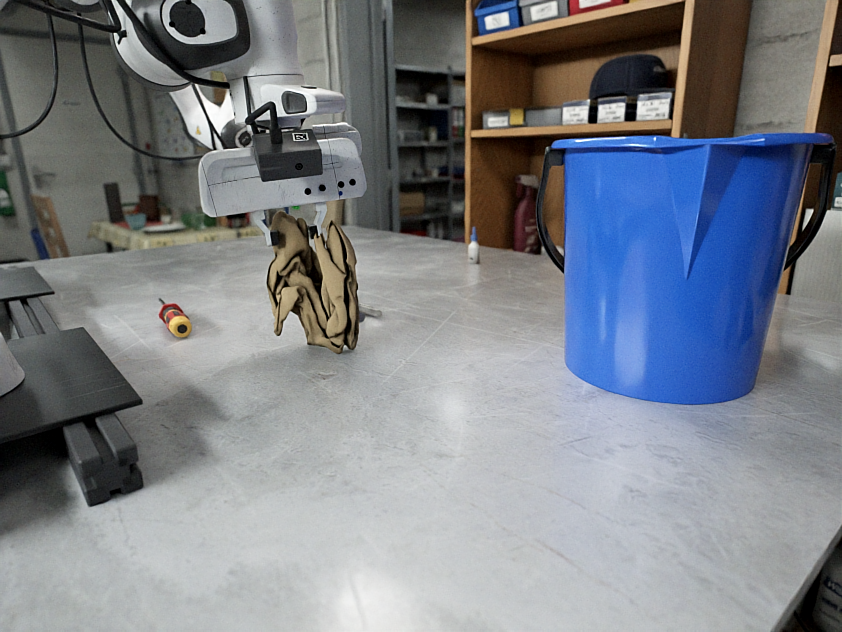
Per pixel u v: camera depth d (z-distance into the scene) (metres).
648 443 0.493
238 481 0.446
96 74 4.406
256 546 0.372
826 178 0.569
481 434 0.514
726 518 0.392
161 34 0.525
